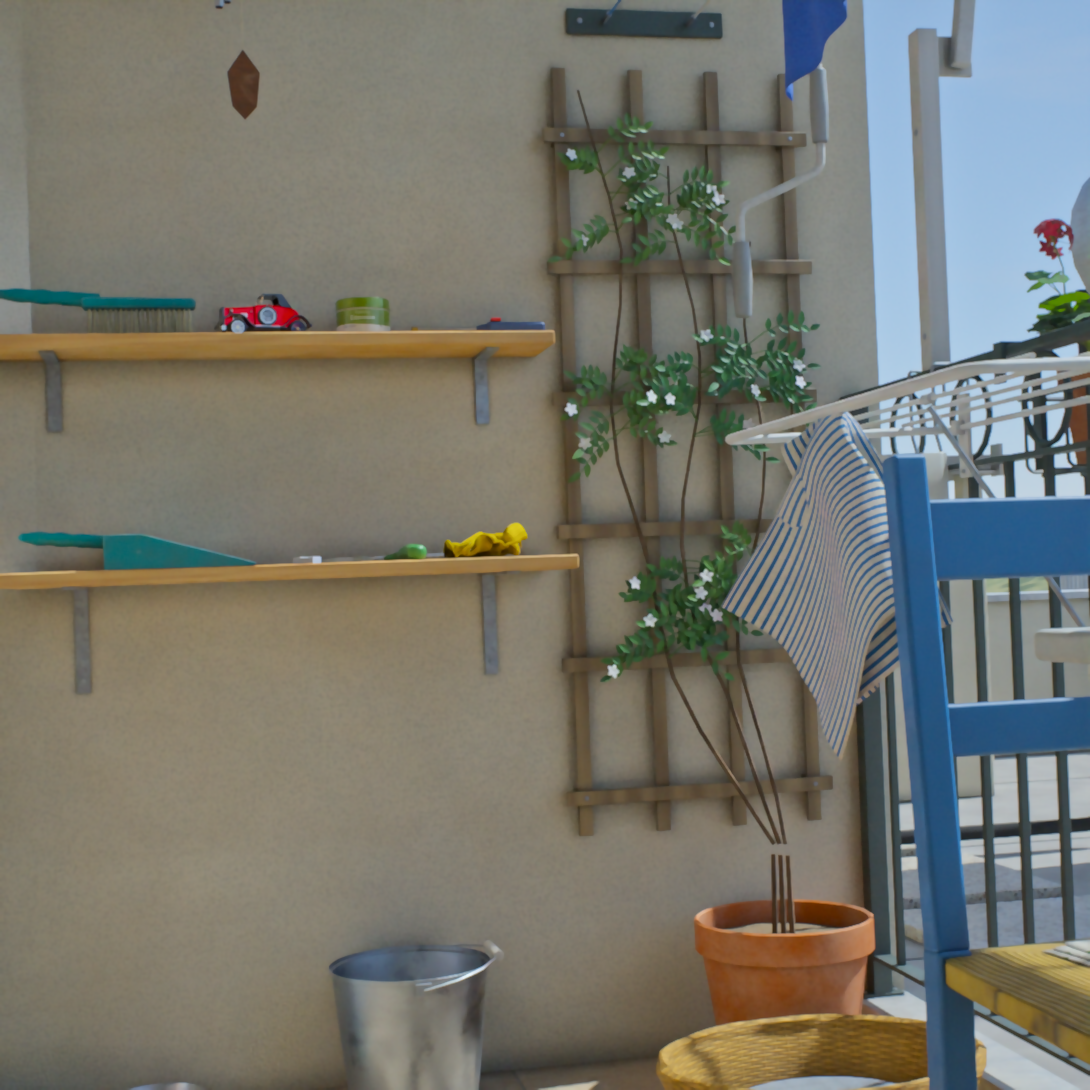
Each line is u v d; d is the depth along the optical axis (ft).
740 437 7.227
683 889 8.898
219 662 8.451
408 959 8.522
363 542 8.613
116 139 8.425
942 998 4.557
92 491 8.351
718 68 9.073
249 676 8.478
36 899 8.241
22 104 8.339
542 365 8.829
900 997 8.963
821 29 5.719
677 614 8.936
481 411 8.734
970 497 7.753
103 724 8.329
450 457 8.717
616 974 8.812
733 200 9.067
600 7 8.950
